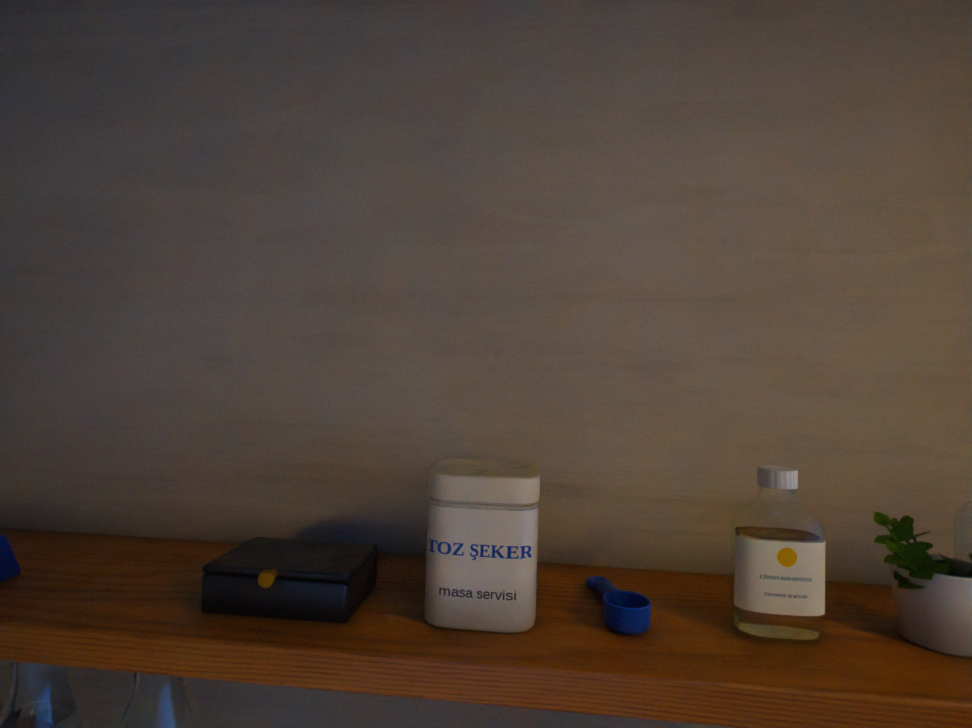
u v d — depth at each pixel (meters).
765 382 0.625
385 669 0.415
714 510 0.625
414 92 0.680
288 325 0.684
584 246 0.652
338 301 0.679
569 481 0.643
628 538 0.634
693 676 0.399
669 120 0.648
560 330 0.651
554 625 0.475
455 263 0.666
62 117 0.726
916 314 0.612
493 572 0.458
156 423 0.696
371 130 0.683
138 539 0.677
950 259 0.611
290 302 0.685
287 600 0.470
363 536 0.664
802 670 0.412
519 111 0.666
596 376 0.644
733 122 0.640
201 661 0.430
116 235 0.712
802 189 0.630
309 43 0.696
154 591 0.520
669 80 0.649
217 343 0.693
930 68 0.621
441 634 0.452
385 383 0.669
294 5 0.700
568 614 0.498
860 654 0.440
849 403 0.616
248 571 0.474
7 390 0.719
